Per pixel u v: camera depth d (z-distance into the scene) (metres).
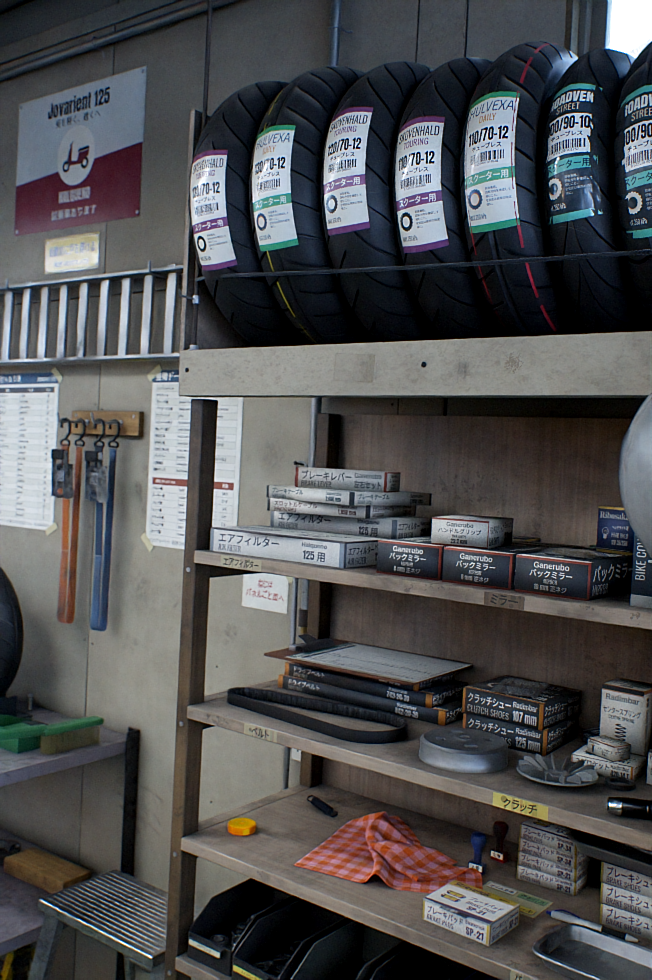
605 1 1.695
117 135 2.403
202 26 2.229
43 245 2.586
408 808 1.858
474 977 1.505
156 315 2.315
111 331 2.414
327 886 1.504
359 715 1.626
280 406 2.076
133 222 2.368
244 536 1.610
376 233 1.388
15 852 2.459
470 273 1.362
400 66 1.466
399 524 1.620
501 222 1.268
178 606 2.261
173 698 2.269
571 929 1.371
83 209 2.482
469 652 1.780
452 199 1.324
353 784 1.937
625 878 1.407
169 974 1.683
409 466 1.863
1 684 2.385
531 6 1.727
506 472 1.737
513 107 1.264
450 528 1.406
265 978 1.538
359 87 1.429
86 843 2.457
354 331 1.557
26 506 2.619
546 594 1.289
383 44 1.921
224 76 2.185
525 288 1.307
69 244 2.513
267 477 2.097
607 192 1.221
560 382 1.221
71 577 2.447
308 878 1.529
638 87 1.189
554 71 1.325
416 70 1.475
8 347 2.611
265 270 1.510
